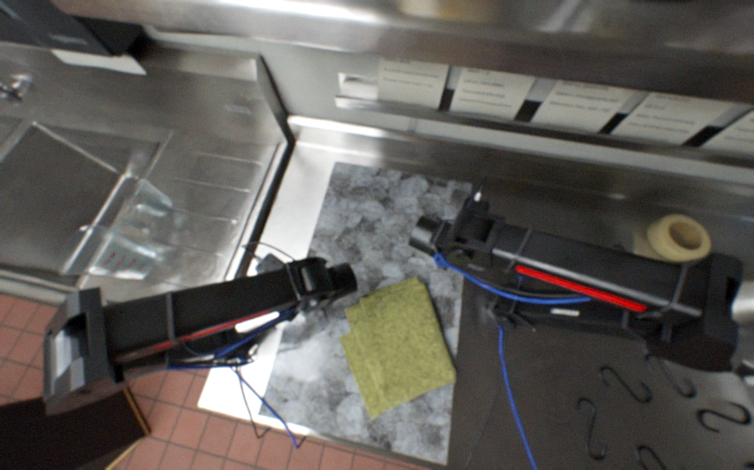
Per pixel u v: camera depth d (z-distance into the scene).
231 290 0.318
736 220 0.715
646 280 0.264
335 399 0.581
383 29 0.202
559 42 0.187
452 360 0.604
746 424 0.549
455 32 0.194
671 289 0.253
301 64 0.596
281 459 1.263
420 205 0.744
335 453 1.268
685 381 0.584
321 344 0.620
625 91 0.484
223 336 0.495
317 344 0.621
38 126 0.886
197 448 1.283
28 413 0.976
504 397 0.578
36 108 0.897
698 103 0.476
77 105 0.844
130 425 1.242
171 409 1.342
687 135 0.528
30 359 1.435
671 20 0.187
